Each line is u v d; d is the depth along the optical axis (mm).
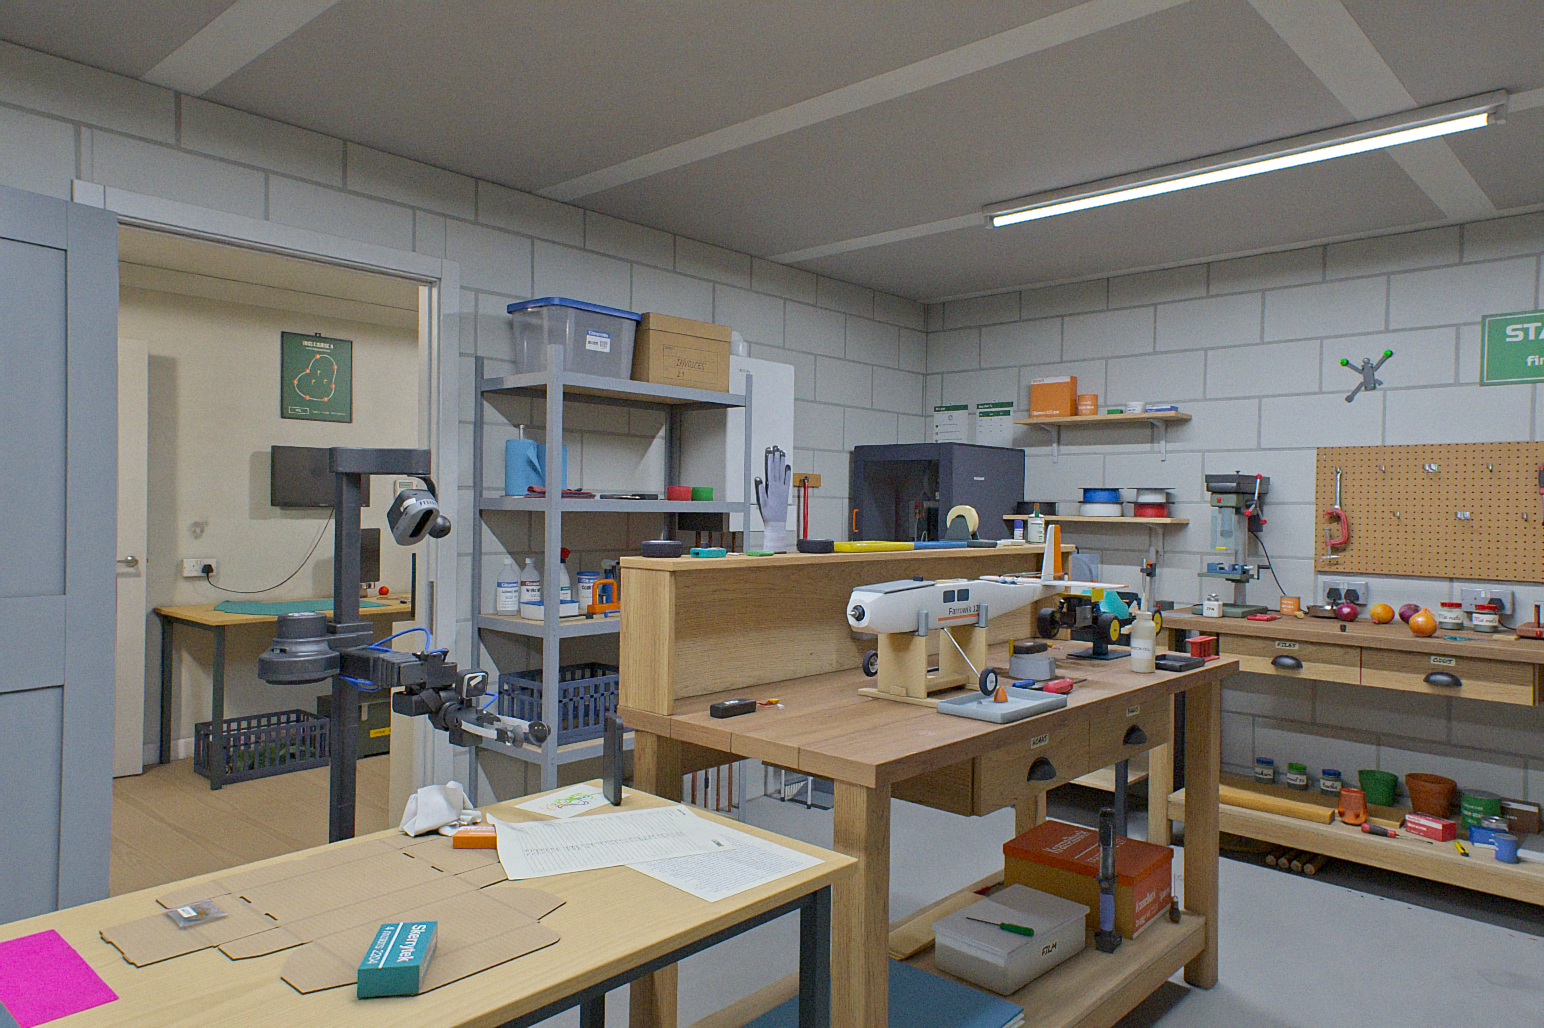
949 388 5386
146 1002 1133
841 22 2317
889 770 1653
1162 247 4246
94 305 2599
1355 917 3377
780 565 2185
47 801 2551
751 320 4477
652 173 3380
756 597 2305
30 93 2578
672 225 4004
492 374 3528
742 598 2272
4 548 2466
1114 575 4776
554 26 2363
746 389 3811
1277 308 4311
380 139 3126
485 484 3515
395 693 1864
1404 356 4007
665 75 2614
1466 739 3874
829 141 3060
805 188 3512
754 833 1709
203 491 5201
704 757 2180
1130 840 2950
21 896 2515
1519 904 3545
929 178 3389
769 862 1571
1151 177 3274
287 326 5487
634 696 2030
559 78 2647
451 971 1196
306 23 2386
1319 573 4200
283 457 5398
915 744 1764
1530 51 2467
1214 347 4481
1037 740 2101
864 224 3946
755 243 4255
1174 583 4590
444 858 1567
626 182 3479
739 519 4013
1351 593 4064
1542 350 3725
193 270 5011
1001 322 5182
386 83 2709
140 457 4816
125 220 2732
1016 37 2380
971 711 1982
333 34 2437
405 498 1974
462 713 1816
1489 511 3808
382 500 5888
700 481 4083
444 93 2763
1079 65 2527
